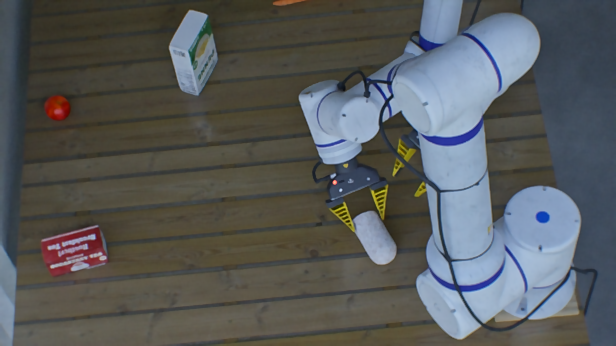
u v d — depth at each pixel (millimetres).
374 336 2729
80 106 3116
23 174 3019
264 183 2958
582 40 4116
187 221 2917
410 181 2933
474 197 2235
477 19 3174
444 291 2449
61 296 2835
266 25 3212
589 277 3657
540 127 2988
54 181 3002
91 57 3196
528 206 2539
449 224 2293
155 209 2941
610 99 3985
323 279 2812
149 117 3083
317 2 3240
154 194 2963
